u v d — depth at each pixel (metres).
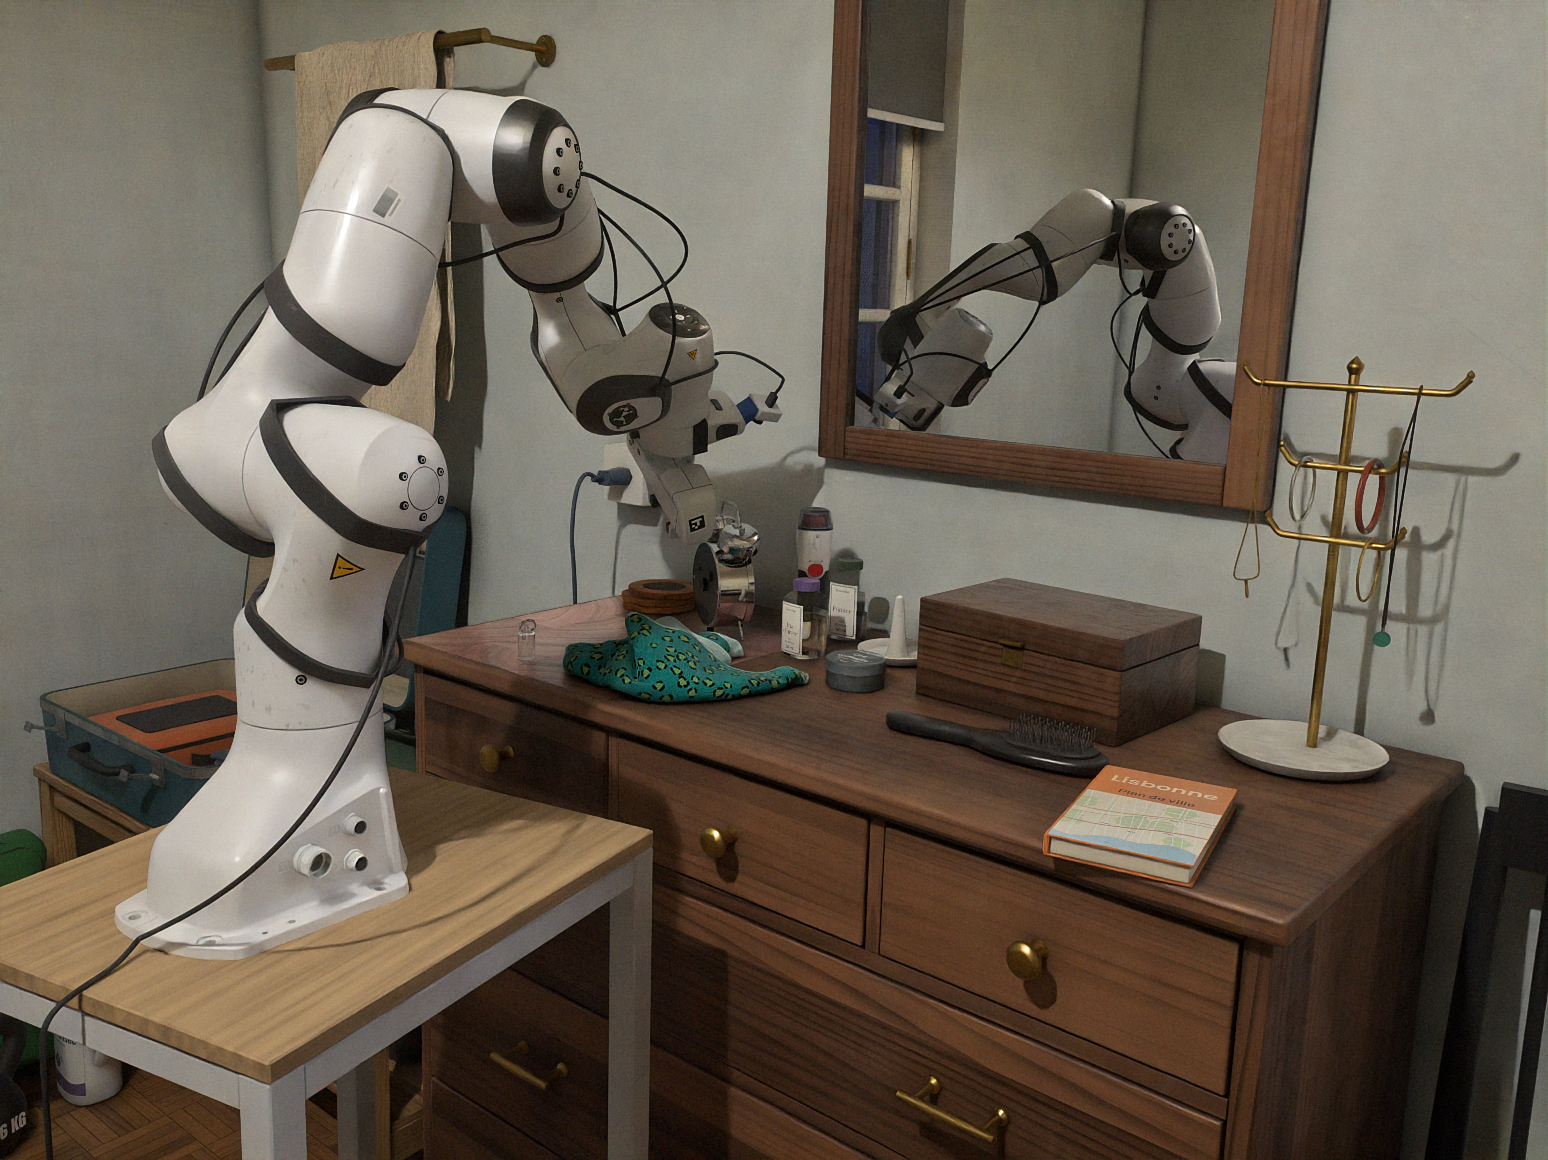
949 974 1.202
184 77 2.463
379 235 1.042
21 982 0.966
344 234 1.036
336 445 0.981
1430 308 1.325
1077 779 1.253
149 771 2.104
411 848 1.178
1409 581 1.371
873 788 1.215
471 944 1.018
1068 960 1.121
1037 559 1.640
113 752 2.177
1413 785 1.268
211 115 2.509
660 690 1.422
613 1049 1.260
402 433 0.994
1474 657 1.342
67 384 2.388
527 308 2.178
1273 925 0.987
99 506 2.460
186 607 2.613
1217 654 1.510
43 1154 2.080
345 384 1.091
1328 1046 1.165
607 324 1.554
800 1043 1.332
